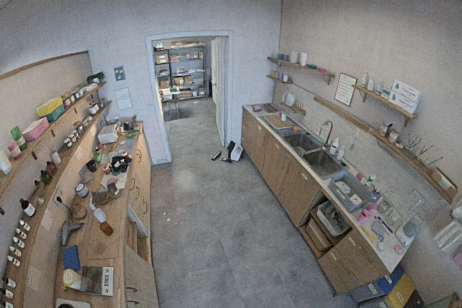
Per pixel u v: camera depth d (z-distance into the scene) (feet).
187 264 5.128
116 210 3.569
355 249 3.233
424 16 1.305
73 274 1.778
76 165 4.126
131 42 5.509
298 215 5.832
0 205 0.969
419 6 1.274
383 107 3.588
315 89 6.266
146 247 5.004
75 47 4.467
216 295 4.267
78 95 3.858
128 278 2.661
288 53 7.228
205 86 19.734
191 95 18.619
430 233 2.087
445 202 1.767
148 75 6.653
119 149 5.723
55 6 2.797
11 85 1.333
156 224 6.384
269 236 6.128
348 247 3.482
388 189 3.711
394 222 3.079
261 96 9.253
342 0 3.452
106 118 6.949
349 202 3.582
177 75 17.800
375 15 2.688
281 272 4.886
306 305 3.760
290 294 4.179
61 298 1.427
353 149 5.005
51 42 3.679
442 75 1.531
